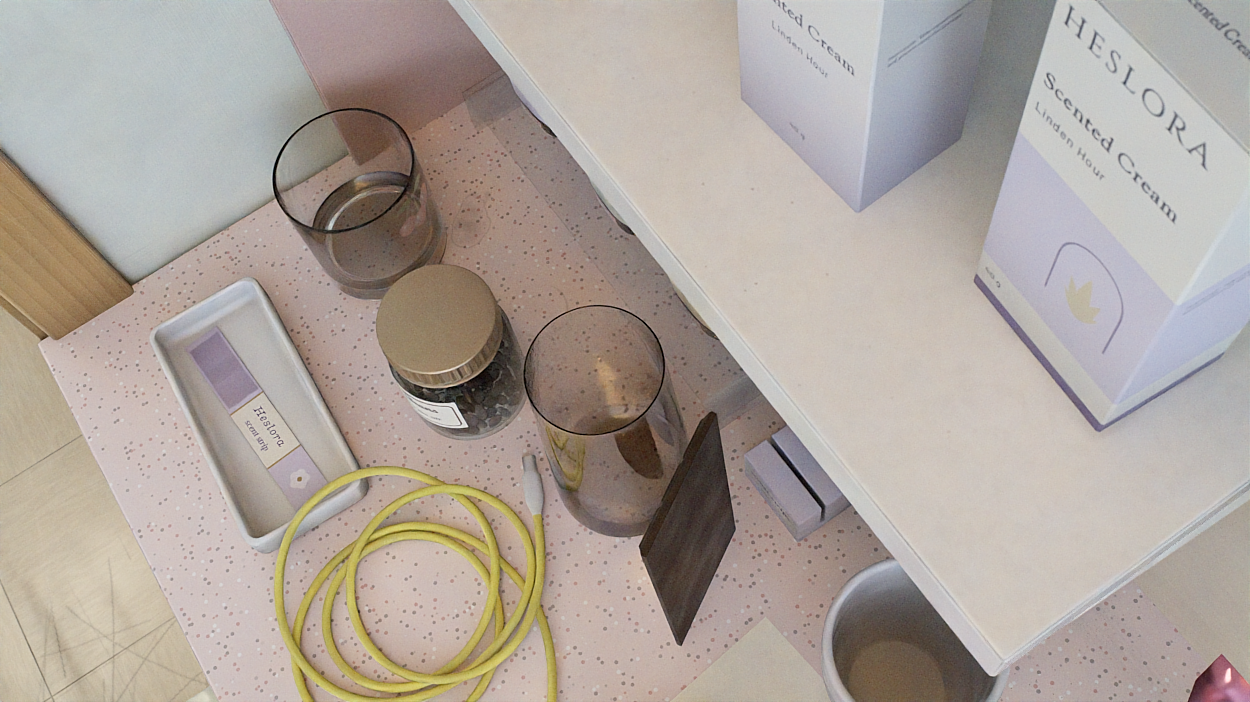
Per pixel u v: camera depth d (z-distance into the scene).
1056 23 0.226
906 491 0.296
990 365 0.306
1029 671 0.680
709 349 0.777
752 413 0.757
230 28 0.733
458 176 0.850
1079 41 0.222
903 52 0.275
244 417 0.787
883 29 0.262
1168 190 0.221
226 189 0.832
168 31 0.710
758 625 0.705
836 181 0.325
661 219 0.333
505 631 0.709
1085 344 0.278
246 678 0.726
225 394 0.795
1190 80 0.203
